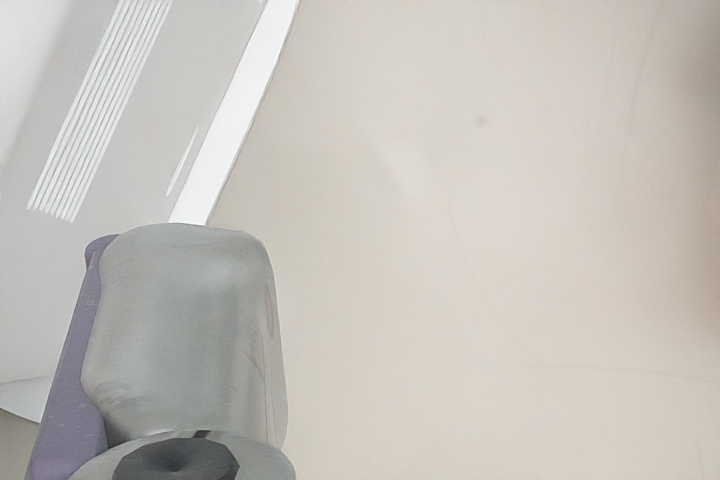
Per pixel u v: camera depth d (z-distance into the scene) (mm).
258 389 98
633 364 236
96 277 112
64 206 158
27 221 145
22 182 138
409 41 238
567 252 237
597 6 239
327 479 236
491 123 238
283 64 238
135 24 155
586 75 238
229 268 110
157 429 89
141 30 158
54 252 162
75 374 97
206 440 84
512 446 236
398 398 236
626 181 237
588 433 236
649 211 237
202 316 104
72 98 142
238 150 235
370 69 238
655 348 236
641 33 238
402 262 237
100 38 143
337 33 239
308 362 236
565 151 238
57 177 150
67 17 129
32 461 87
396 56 238
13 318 157
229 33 209
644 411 236
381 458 236
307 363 236
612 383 236
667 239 237
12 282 150
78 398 94
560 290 237
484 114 238
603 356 236
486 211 237
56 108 138
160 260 110
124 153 176
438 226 237
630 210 237
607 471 235
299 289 237
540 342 236
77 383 96
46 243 157
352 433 236
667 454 235
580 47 238
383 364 236
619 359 236
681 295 236
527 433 236
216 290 108
